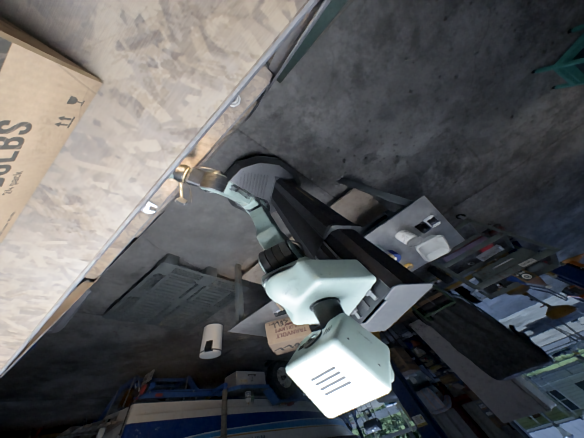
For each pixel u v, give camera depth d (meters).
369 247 0.492
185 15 0.166
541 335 7.740
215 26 0.173
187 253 1.882
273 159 1.309
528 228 2.798
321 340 0.267
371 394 0.224
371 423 8.721
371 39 1.178
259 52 0.189
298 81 1.234
